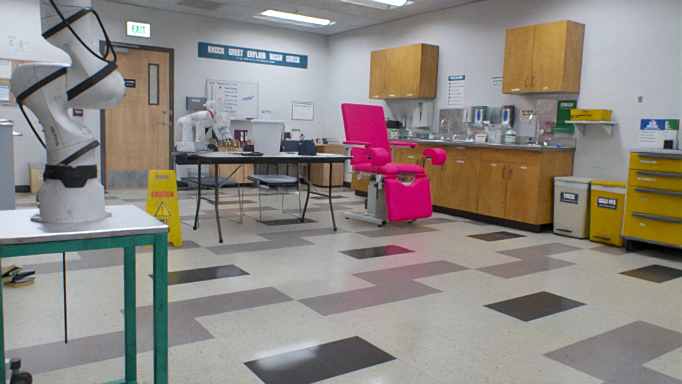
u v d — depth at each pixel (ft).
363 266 12.809
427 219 20.060
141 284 10.735
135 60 25.267
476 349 8.109
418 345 8.184
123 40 24.891
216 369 7.129
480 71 21.961
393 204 17.433
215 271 11.894
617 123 17.260
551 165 17.931
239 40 28.150
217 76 27.691
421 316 9.479
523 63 18.971
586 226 17.231
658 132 15.162
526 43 18.838
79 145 4.220
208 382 6.760
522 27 18.951
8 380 6.599
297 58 30.238
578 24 17.902
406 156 23.026
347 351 7.868
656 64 16.263
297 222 18.419
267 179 18.502
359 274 12.088
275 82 29.632
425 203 18.418
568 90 18.000
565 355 7.997
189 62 26.776
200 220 18.114
